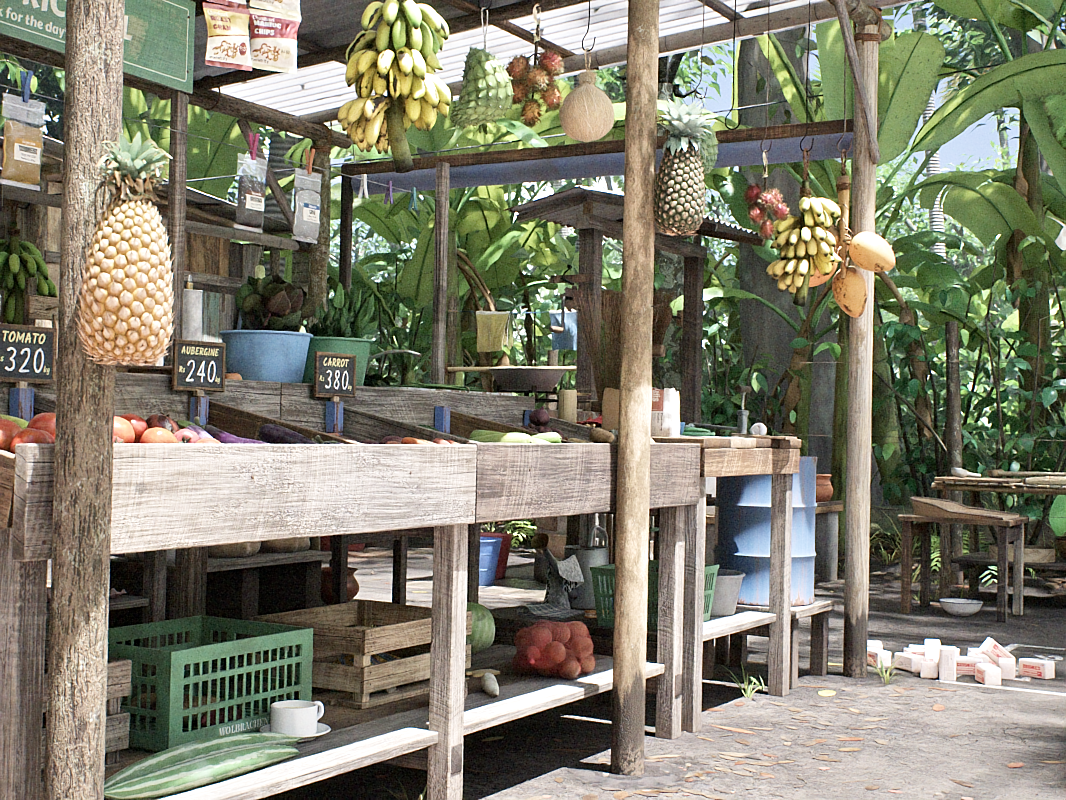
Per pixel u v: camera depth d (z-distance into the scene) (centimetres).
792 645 479.4
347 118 263.9
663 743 392.0
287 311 344.3
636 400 353.6
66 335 204.2
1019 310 1127.9
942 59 902.4
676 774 355.9
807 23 550.3
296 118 615.0
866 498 503.6
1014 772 368.6
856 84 485.5
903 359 899.2
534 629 372.3
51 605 204.7
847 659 503.4
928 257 1024.0
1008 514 701.2
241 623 321.7
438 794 303.8
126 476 220.5
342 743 291.7
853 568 503.0
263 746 270.0
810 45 978.5
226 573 531.8
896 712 444.0
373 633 329.2
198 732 282.8
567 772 356.5
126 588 507.2
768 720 426.7
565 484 337.3
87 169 204.3
